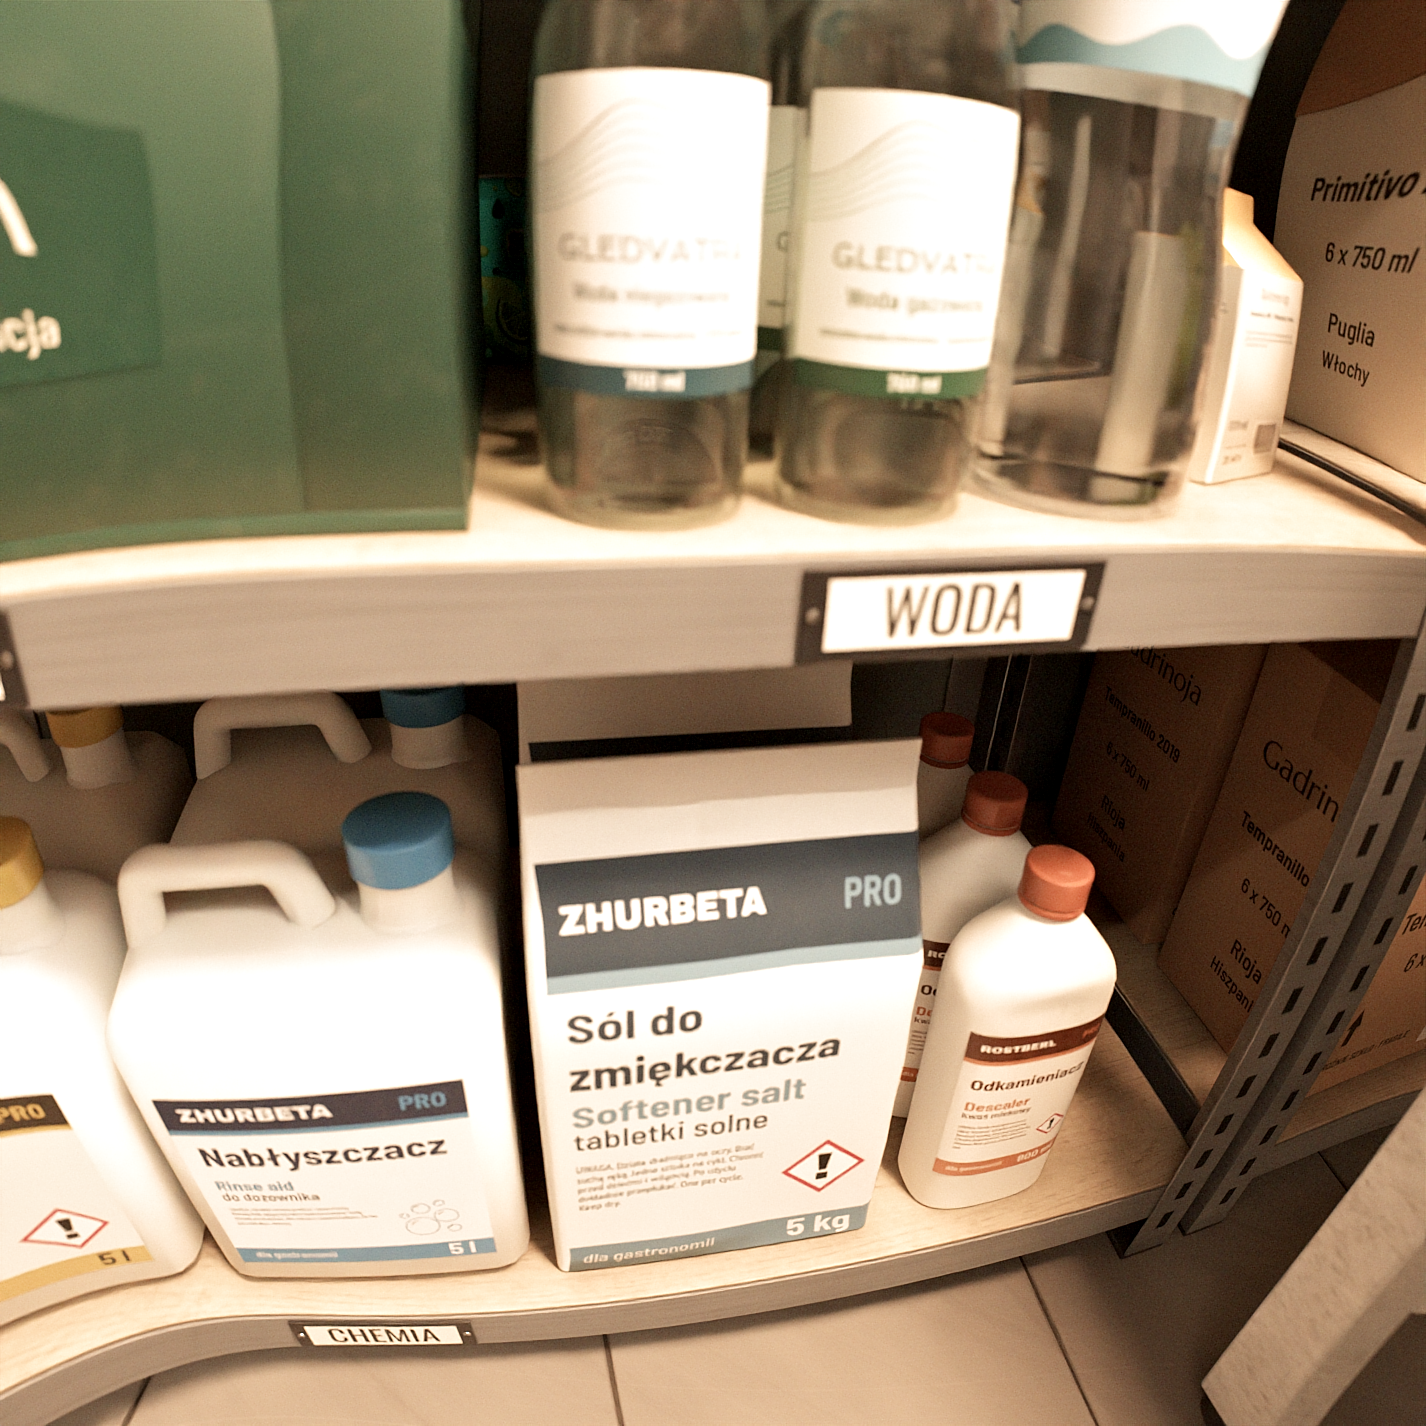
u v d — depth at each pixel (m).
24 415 0.255
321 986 0.410
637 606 0.303
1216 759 0.703
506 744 0.831
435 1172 0.457
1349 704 0.558
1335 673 0.569
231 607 0.276
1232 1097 0.538
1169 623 0.350
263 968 0.411
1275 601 0.356
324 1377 0.525
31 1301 0.454
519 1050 0.672
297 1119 0.418
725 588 0.306
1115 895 0.832
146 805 0.536
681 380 0.293
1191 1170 0.577
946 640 0.331
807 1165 0.510
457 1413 0.516
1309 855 0.600
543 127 0.266
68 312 0.244
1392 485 0.469
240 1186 0.435
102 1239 0.443
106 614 0.268
